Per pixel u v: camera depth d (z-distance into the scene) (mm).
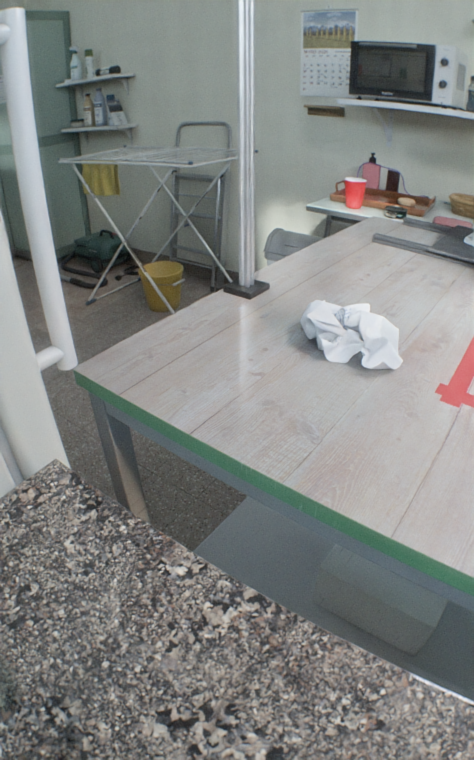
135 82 2569
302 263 917
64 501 346
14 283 333
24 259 3528
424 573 378
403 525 381
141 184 2970
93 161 2085
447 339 657
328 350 600
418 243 991
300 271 879
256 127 2289
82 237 3239
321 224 2365
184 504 1449
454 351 628
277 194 2427
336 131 2056
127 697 222
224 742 202
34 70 2561
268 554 1032
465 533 368
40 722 203
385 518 388
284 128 2203
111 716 211
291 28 1889
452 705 210
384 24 1650
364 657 242
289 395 544
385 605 776
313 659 243
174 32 2236
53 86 2733
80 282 2948
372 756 191
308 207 1716
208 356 618
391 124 1881
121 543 315
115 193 2170
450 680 746
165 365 600
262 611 272
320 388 555
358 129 1989
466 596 358
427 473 432
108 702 218
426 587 385
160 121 2619
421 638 757
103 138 2962
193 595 281
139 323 2500
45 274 392
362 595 804
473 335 669
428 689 220
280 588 955
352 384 561
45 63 2601
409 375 577
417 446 465
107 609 270
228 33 2075
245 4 527
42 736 196
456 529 373
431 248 945
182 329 682
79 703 216
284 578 976
